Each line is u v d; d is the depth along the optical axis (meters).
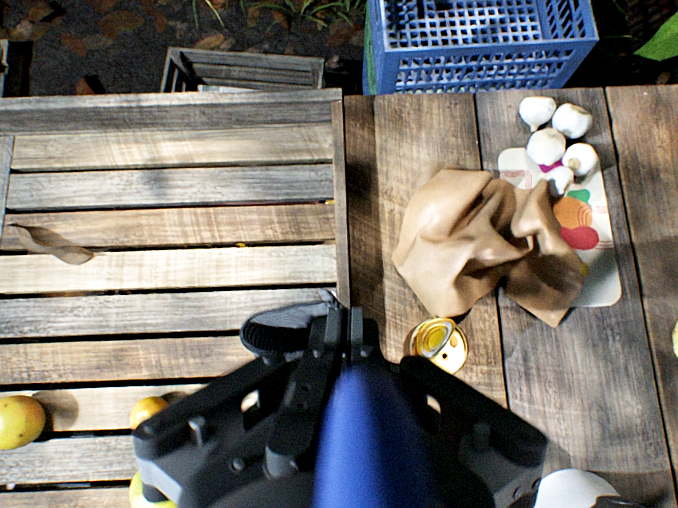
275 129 0.804
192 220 0.767
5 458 0.683
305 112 0.766
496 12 1.284
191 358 0.717
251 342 0.264
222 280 0.745
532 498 0.145
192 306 0.735
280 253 0.755
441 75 1.121
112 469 0.681
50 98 0.728
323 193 0.779
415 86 1.154
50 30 1.762
